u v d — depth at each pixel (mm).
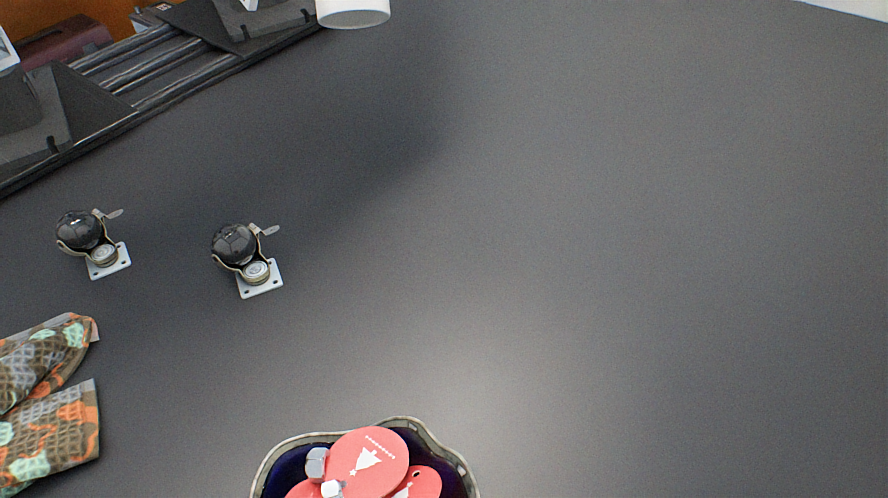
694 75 793
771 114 726
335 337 550
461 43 891
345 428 488
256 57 893
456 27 925
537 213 639
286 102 817
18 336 572
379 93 816
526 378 508
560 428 475
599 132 725
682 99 759
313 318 566
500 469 457
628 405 484
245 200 687
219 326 568
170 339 561
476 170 693
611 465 453
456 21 938
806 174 651
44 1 2146
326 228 647
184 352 550
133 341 563
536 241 612
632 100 764
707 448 456
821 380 486
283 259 620
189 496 459
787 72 783
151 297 598
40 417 496
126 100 852
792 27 859
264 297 588
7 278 630
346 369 526
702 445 458
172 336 563
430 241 623
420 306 567
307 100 817
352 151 734
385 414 494
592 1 952
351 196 678
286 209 672
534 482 448
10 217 697
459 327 548
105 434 499
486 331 543
